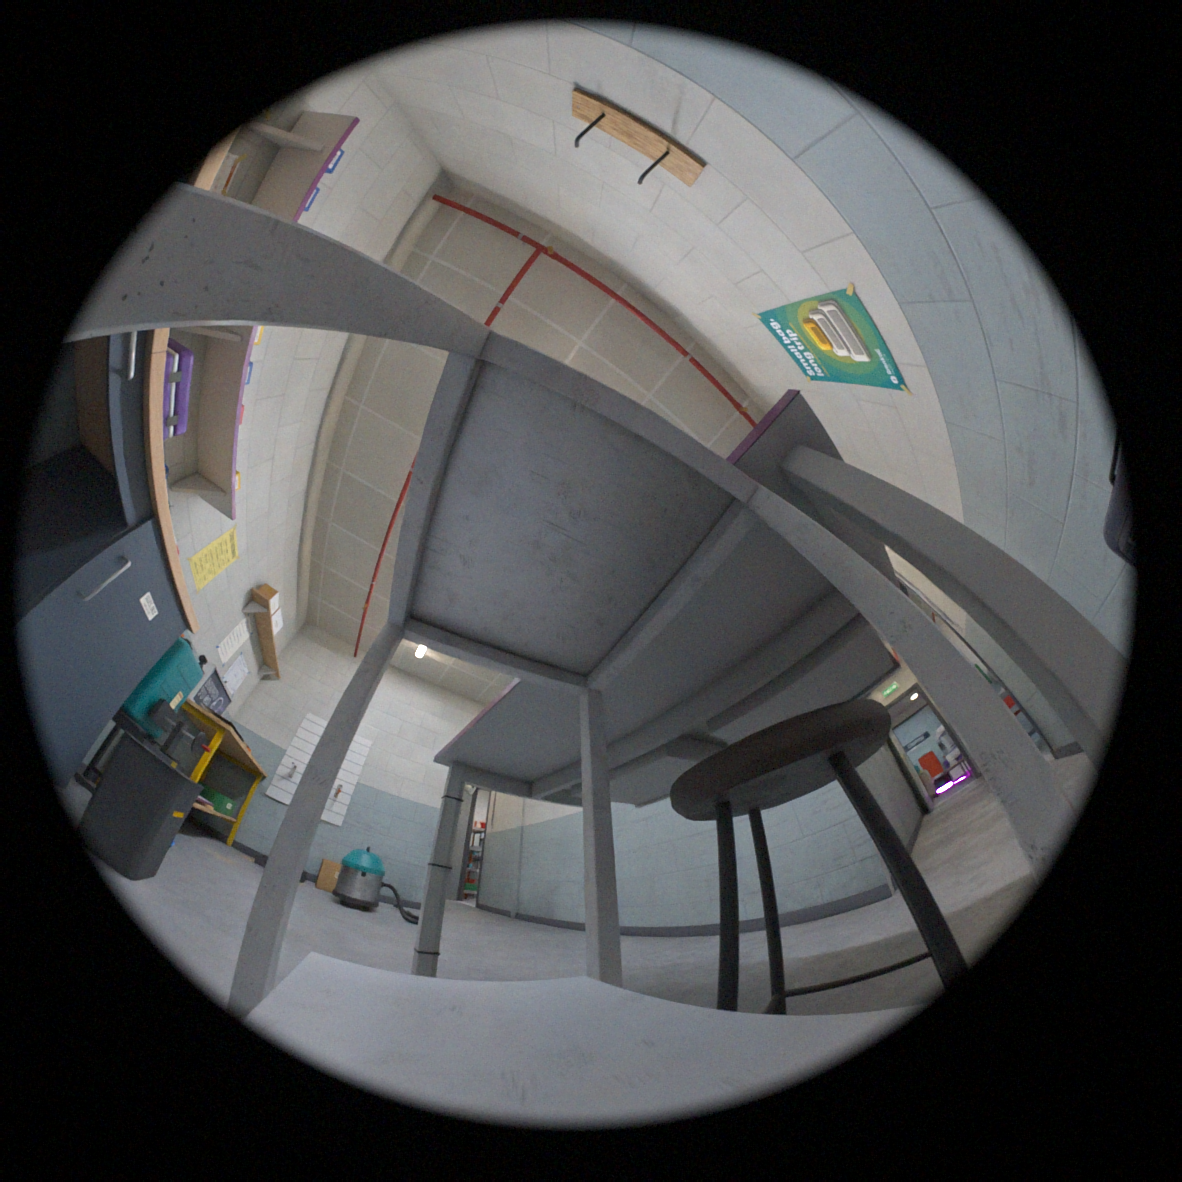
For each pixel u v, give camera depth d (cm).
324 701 270.0
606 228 95.5
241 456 111.2
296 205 35.1
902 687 377.8
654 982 51.5
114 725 44.3
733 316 108.3
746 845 124.4
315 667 287.3
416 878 198.3
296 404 133.7
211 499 93.5
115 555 28.9
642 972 62.4
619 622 46.5
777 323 88.6
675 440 28.2
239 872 70.9
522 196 92.8
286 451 149.3
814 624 48.0
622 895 159.1
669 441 28.3
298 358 111.6
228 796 139.7
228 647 160.5
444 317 13.9
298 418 143.2
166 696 66.5
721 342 142.5
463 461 32.0
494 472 32.9
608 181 61.0
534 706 66.1
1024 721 152.9
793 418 31.1
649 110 24.4
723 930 17.4
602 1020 7.3
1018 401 22.8
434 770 297.6
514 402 28.6
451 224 116.5
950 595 14.4
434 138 52.1
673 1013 7.2
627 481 33.7
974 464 50.3
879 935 29.9
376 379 174.4
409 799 256.6
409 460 212.4
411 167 66.0
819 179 22.5
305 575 265.2
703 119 21.9
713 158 32.9
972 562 11.7
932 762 416.2
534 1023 6.9
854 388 84.3
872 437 99.3
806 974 29.5
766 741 25.1
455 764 88.1
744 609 49.6
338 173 43.5
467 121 40.3
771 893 25.8
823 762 25.1
